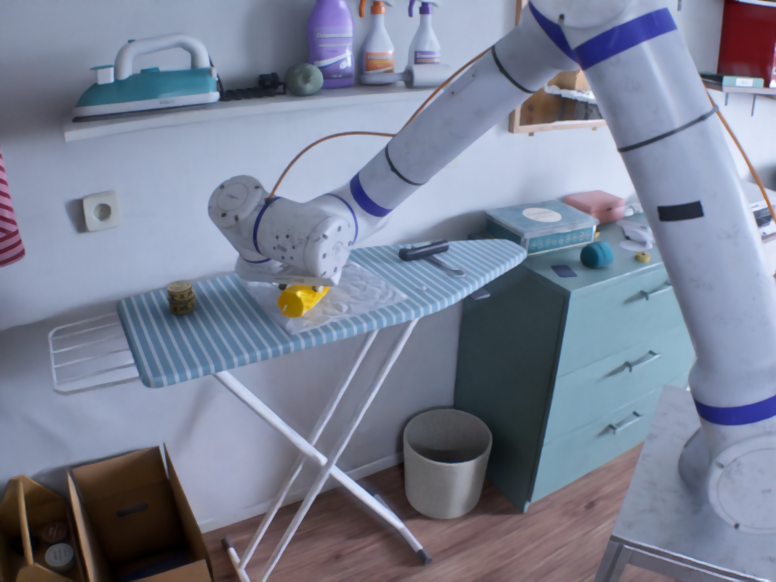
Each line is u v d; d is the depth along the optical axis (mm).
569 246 1700
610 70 577
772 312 595
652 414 2006
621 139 611
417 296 1307
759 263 588
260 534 1586
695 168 569
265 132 1383
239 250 1020
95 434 1445
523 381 1718
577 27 563
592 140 1945
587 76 614
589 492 1921
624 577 1591
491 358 1832
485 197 1801
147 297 1281
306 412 1772
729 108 2317
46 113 1113
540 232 1621
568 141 1889
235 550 1691
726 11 2052
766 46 1944
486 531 1782
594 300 1548
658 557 791
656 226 627
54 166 1164
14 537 1360
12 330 1238
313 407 1778
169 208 1335
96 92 1034
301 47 1343
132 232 1310
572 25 563
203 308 1243
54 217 1203
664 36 550
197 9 1190
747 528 641
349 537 1759
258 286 1336
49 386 1334
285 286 1238
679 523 825
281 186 1458
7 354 1250
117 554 1572
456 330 1956
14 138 1096
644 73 558
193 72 1090
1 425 1297
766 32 1926
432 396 2022
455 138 870
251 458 1734
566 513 1840
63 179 1184
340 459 1920
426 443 1978
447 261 1474
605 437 1882
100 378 1398
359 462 1970
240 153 1372
